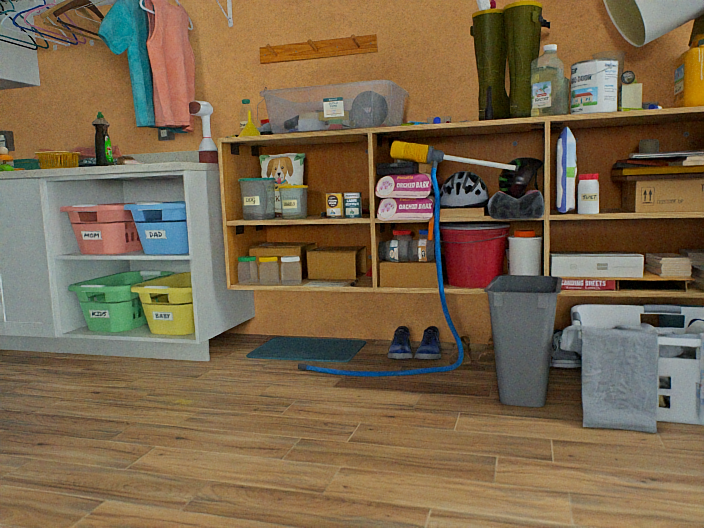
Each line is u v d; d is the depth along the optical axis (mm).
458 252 2394
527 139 2634
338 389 2262
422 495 1470
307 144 2936
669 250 2529
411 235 2846
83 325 2982
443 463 1634
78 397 2279
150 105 2725
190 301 2696
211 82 3049
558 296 2694
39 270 2807
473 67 2666
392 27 2746
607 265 2241
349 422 1942
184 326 2717
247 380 2408
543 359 1961
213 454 1743
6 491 1568
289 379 2401
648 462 1597
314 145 2927
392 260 2506
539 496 1446
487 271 2383
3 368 2706
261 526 1361
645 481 1498
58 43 3094
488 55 2379
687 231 2499
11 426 2014
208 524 1377
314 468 1632
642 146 2349
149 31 2629
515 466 1602
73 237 2916
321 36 2849
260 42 2943
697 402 1784
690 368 1780
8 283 2883
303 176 2868
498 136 2668
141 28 2678
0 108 3462
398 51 2753
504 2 2592
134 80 2608
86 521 1409
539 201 2192
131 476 1625
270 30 2919
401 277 2472
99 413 2104
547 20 2552
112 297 2777
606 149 2547
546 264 2283
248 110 2648
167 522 1392
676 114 2130
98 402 2216
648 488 1464
